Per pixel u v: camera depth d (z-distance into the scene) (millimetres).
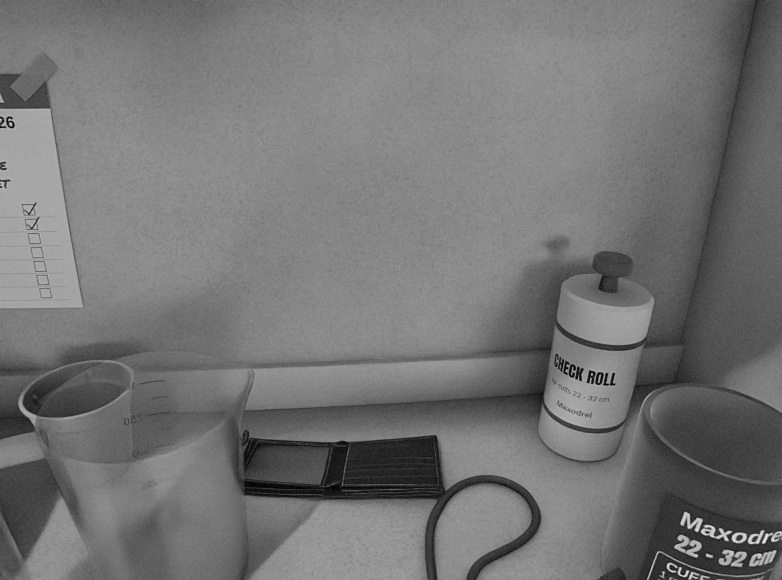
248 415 547
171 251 488
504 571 378
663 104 497
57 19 400
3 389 506
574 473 477
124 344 517
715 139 519
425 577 373
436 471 458
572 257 548
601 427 473
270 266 508
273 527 412
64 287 484
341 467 472
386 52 447
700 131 513
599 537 407
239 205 481
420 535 410
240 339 532
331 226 501
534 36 458
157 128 445
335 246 509
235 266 503
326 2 425
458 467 484
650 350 597
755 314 494
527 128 490
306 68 444
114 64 419
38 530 392
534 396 593
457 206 510
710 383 560
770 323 475
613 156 511
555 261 547
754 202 489
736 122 506
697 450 380
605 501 444
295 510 430
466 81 466
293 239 501
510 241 532
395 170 489
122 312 504
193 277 501
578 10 453
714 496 283
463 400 584
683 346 603
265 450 492
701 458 380
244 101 447
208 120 449
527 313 566
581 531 413
